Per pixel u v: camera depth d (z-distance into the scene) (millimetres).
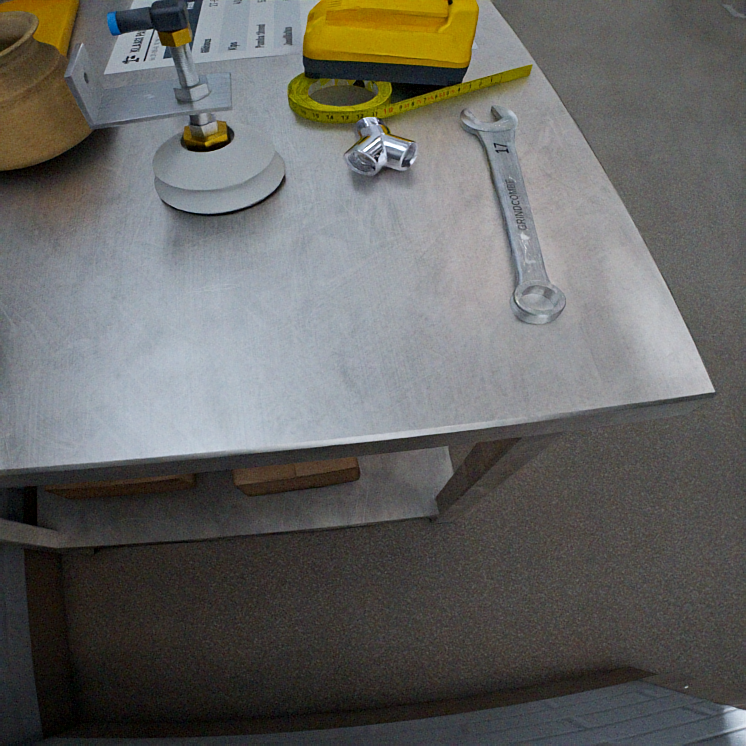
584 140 404
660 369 319
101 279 346
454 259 352
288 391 313
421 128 406
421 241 358
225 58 451
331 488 1002
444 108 418
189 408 309
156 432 302
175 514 978
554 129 409
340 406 309
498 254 354
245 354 323
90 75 290
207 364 320
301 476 896
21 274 349
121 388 314
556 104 423
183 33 262
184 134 338
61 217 370
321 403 310
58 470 295
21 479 306
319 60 390
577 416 310
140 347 325
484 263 351
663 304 339
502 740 668
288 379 316
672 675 843
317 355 323
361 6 365
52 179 387
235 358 322
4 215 373
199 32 474
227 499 991
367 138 368
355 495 996
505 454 529
